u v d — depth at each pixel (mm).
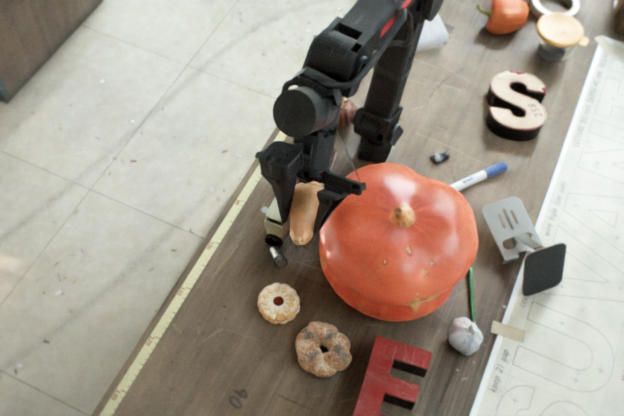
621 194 1392
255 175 1395
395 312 1146
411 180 1167
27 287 2126
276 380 1175
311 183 1016
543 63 1584
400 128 1341
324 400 1159
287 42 2708
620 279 1291
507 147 1453
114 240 2222
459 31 1629
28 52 2502
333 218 1146
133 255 2195
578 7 1651
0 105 2498
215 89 2570
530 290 1257
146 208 2289
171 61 2636
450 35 1621
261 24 2756
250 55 2666
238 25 2749
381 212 1123
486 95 1522
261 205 1358
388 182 1147
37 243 2207
